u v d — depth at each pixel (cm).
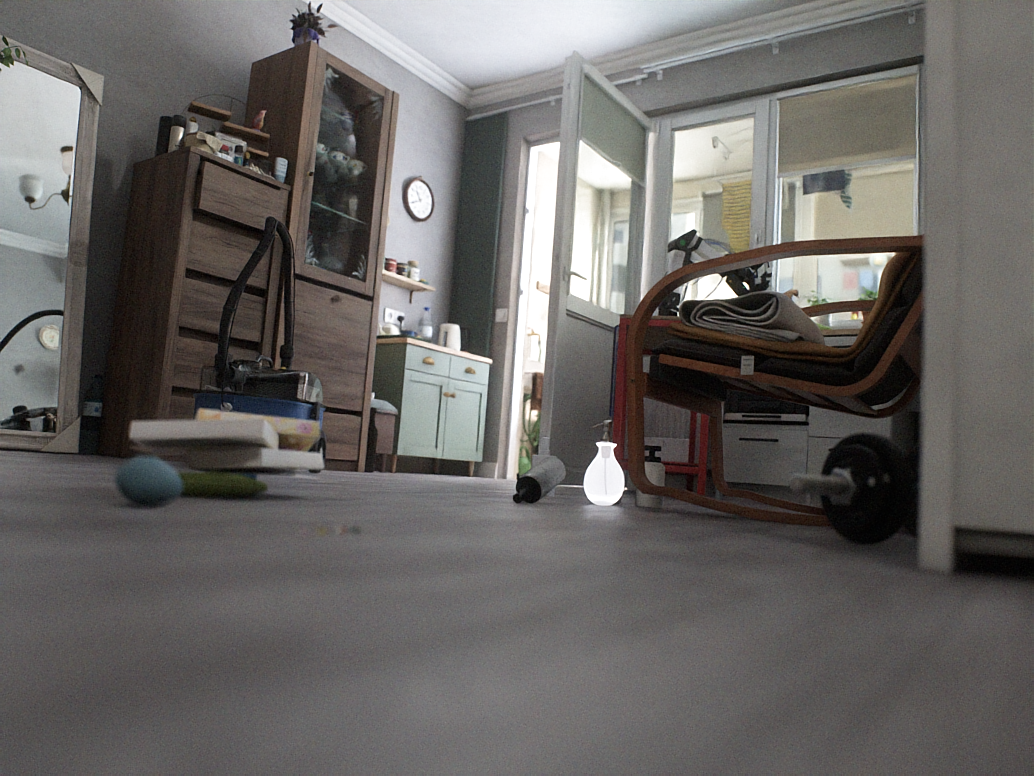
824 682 32.3
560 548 81.4
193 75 373.7
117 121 343.0
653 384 203.6
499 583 53.9
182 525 75.6
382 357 446.2
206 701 24.2
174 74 365.4
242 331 332.0
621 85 480.4
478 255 523.6
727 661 35.1
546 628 39.7
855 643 41.1
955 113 87.8
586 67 401.8
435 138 520.7
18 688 23.8
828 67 408.6
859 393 173.9
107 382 323.2
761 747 23.7
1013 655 40.2
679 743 23.7
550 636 37.9
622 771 21.1
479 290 520.2
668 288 196.0
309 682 27.2
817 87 415.5
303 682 27.2
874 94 400.8
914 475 134.7
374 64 473.9
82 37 329.5
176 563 51.6
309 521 91.1
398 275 470.1
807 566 80.2
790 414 334.8
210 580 46.2
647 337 374.6
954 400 84.5
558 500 212.1
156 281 311.2
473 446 488.1
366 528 87.8
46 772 18.0
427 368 451.5
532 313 616.6
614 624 42.1
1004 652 40.9
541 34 461.9
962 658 38.7
